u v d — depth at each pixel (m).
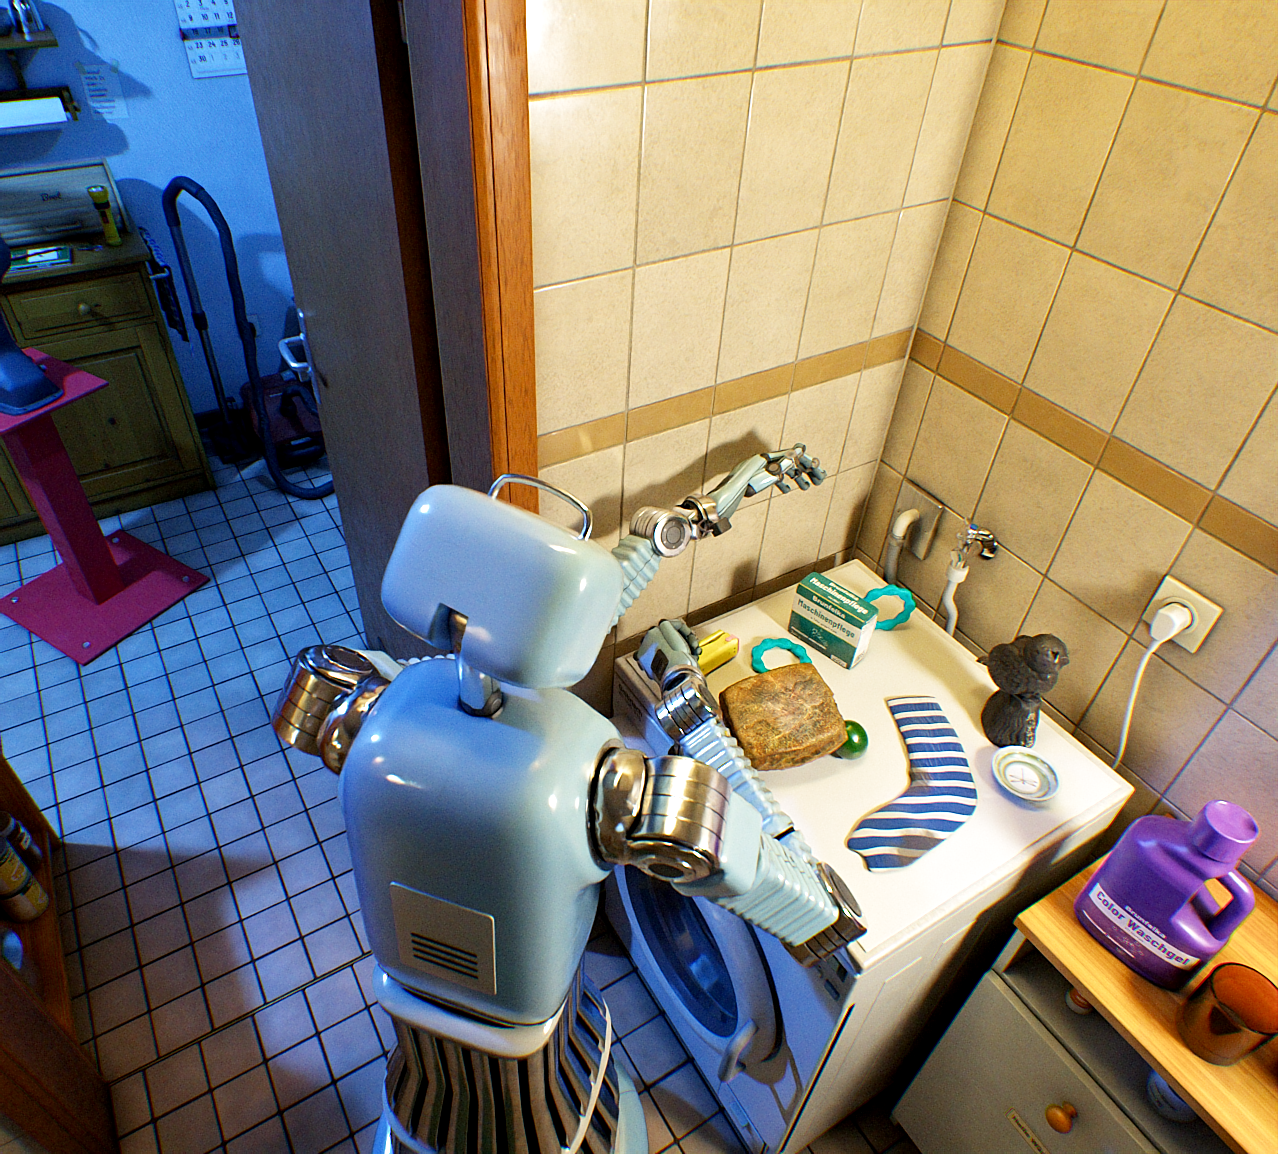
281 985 1.906
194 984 1.903
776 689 1.302
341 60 1.102
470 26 0.827
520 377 1.083
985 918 1.306
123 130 2.828
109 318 2.706
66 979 1.815
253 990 1.897
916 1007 1.432
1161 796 1.343
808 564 1.722
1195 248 1.061
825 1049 1.274
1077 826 1.261
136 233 2.735
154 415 2.948
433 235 1.066
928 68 1.165
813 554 1.708
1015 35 1.166
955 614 1.550
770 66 1.045
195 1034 1.828
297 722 0.895
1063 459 1.304
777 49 1.035
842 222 1.247
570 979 0.943
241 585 2.840
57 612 2.710
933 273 1.397
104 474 2.983
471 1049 0.965
